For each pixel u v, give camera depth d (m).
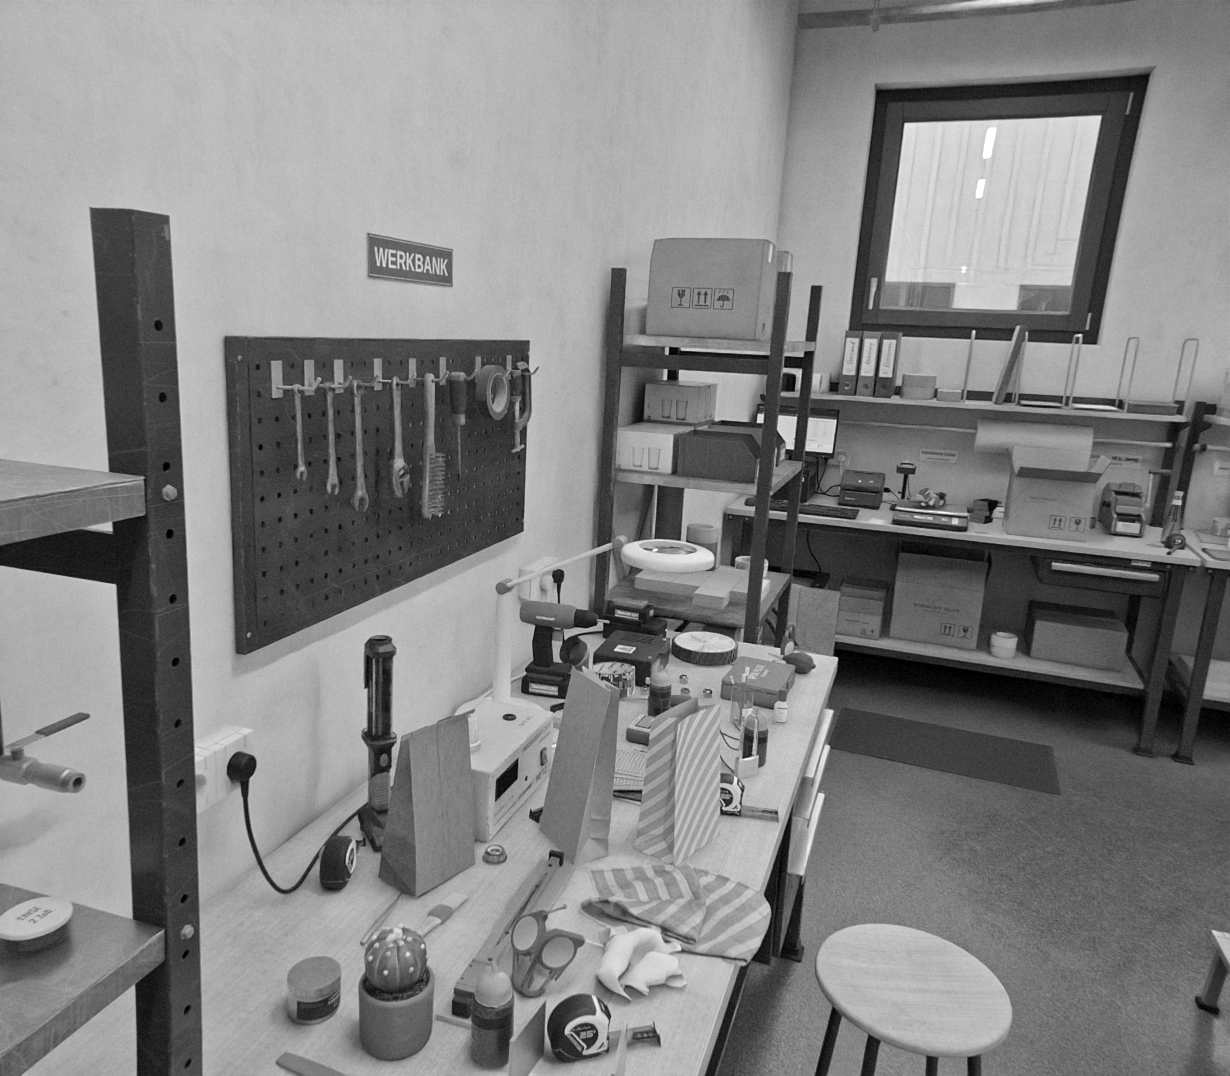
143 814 0.753
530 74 2.118
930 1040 1.603
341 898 1.456
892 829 3.515
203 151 1.253
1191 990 2.766
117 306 0.667
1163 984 2.777
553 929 1.259
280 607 1.480
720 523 4.712
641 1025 1.226
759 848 1.650
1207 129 4.457
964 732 4.406
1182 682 4.918
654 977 1.275
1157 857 3.444
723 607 2.910
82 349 1.116
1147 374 4.706
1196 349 4.336
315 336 1.512
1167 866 3.390
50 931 0.736
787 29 4.706
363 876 1.513
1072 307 4.860
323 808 1.701
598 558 2.883
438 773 1.479
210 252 1.284
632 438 2.840
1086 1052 2.493
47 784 1.007
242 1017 1.211
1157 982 2.783
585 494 2.788
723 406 4.434
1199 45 4.418
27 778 1.018
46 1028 0.676
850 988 1.715
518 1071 1.109
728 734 2.101
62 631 1.139
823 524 4.568
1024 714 4.674
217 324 1.311
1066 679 4.461
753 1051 2.411
